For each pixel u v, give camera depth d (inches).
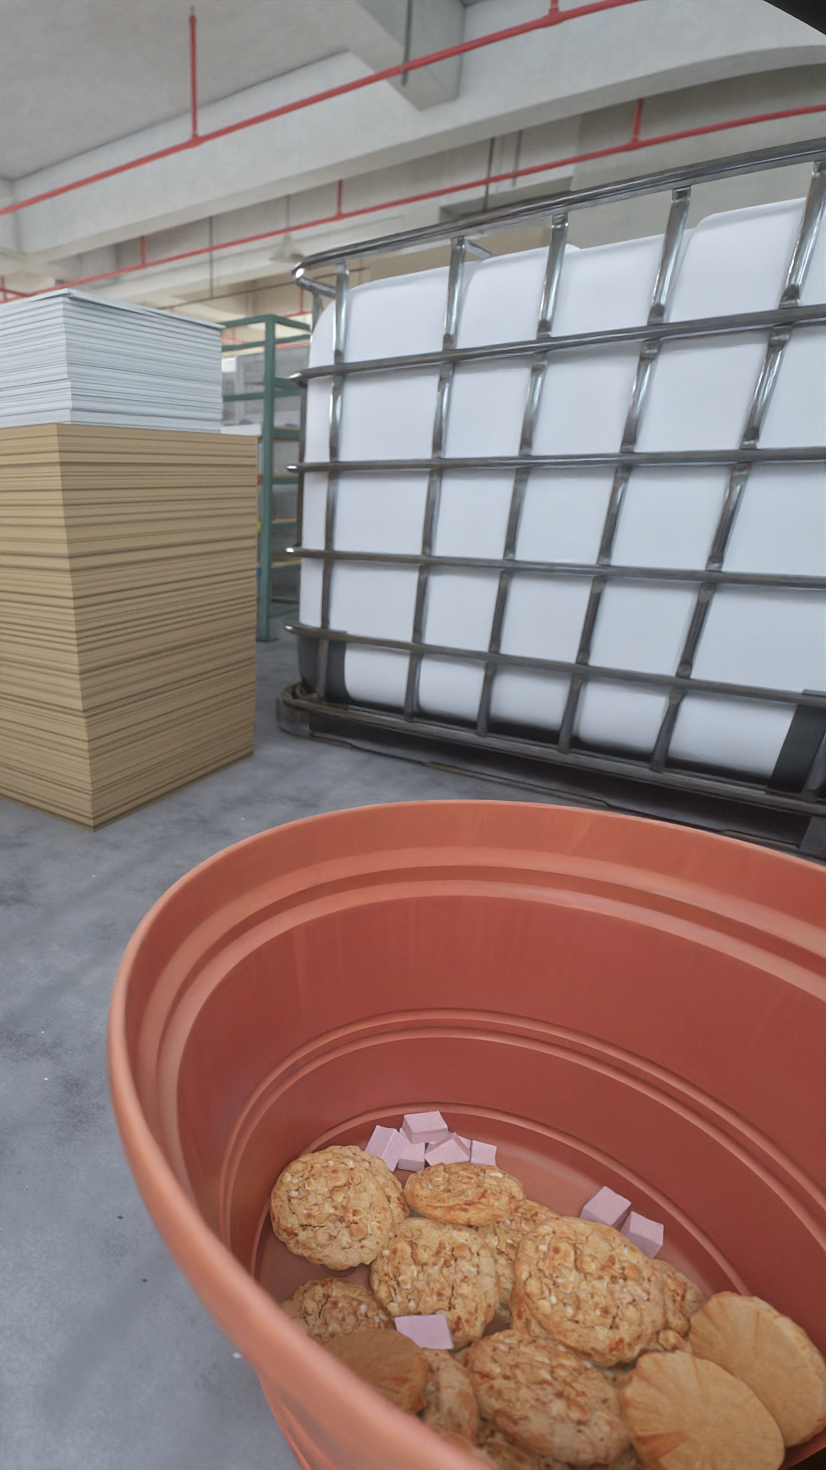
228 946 21.66
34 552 45.83
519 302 47.42
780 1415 16.35
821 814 45.77
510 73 168.35
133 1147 11.93
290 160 204.26
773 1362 16.81
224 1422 19.25
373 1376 17.46
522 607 54.32
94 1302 22.20
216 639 58.04
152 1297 22.32
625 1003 23.46
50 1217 24.86
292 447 139.39
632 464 45.65
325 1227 22.05
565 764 55.19
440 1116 26.23
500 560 52.96
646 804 55.76
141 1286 22.63
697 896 21.94
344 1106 25.93
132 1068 14.52
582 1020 24.36
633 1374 17.24
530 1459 16.11
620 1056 23.84
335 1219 22.17
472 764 64.31
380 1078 26.23
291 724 70.74
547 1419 16.19
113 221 244.62
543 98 166.56
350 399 56.92
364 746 69.15
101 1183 26.07
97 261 300.27
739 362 41.53
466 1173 23.09
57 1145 27.64
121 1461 18.47
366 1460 8.42
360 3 139.58
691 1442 15.81
